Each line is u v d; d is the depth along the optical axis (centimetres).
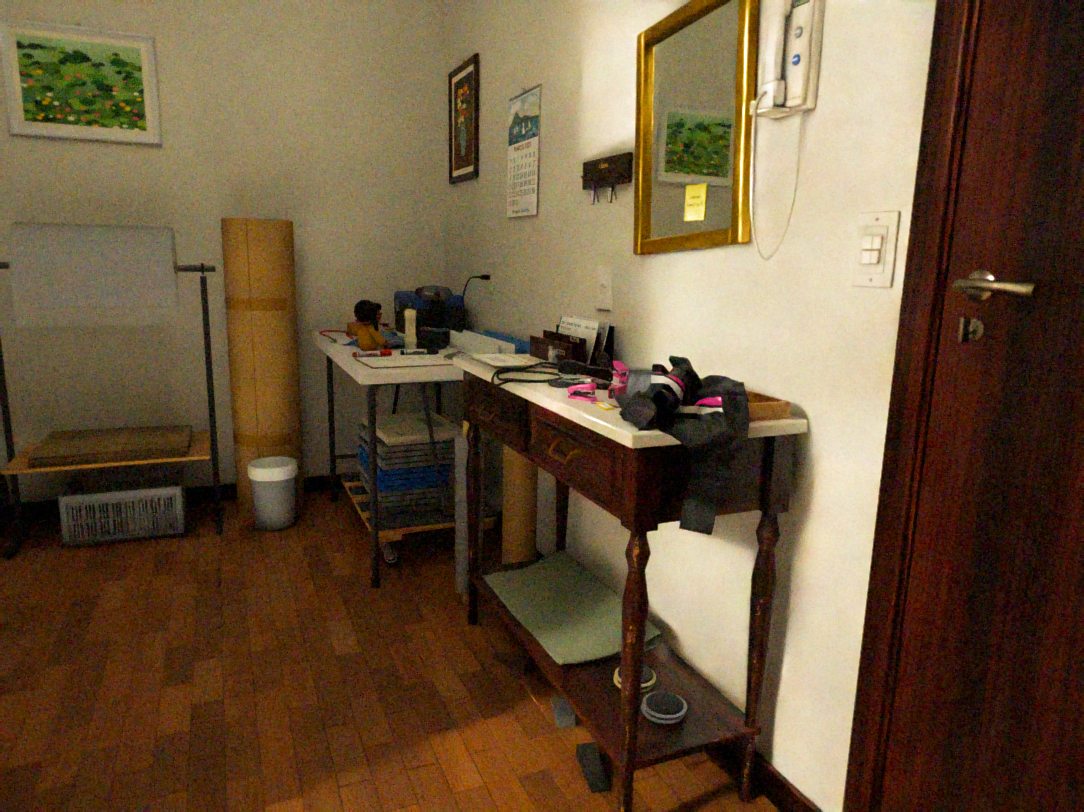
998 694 106.1
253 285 289.1
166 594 236.3
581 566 212.0
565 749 166.0
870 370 123.4
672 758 140.1
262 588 242.2
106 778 153.5
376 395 346.9
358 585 246.1
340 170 322.1
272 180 312.1
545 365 188.6
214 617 222.2
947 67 106.1
